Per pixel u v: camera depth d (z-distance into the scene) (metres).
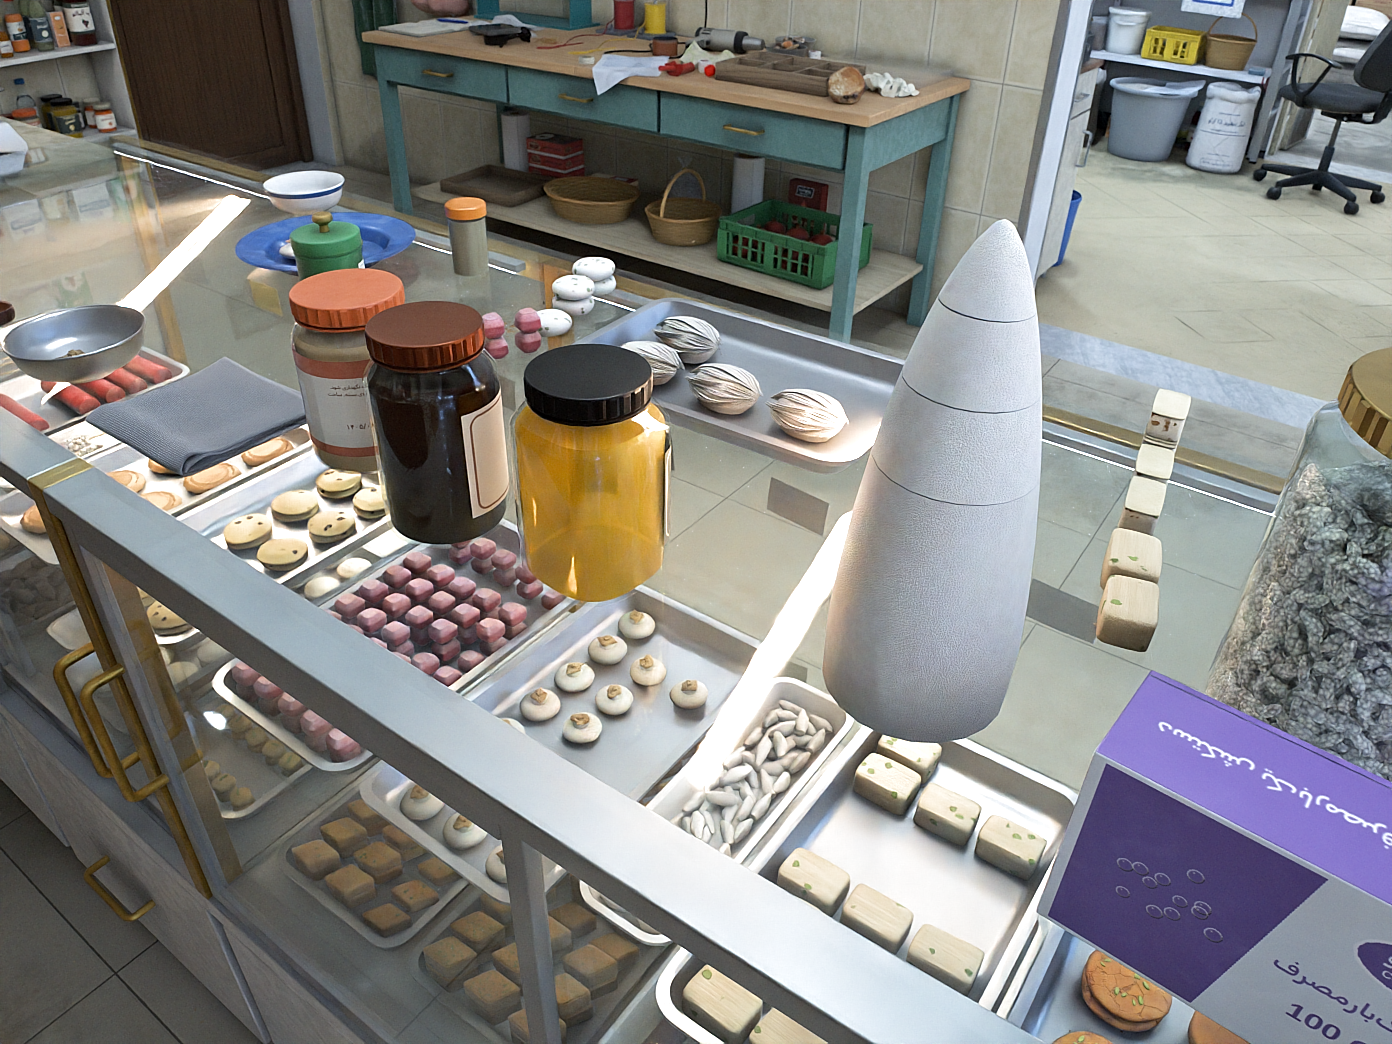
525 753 0.551
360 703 0.579
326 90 4.721
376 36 3.460
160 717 0.895
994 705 0.558
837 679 0.570
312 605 0.657
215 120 4.541
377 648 0.628
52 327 0.915
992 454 0.469
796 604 2.181
